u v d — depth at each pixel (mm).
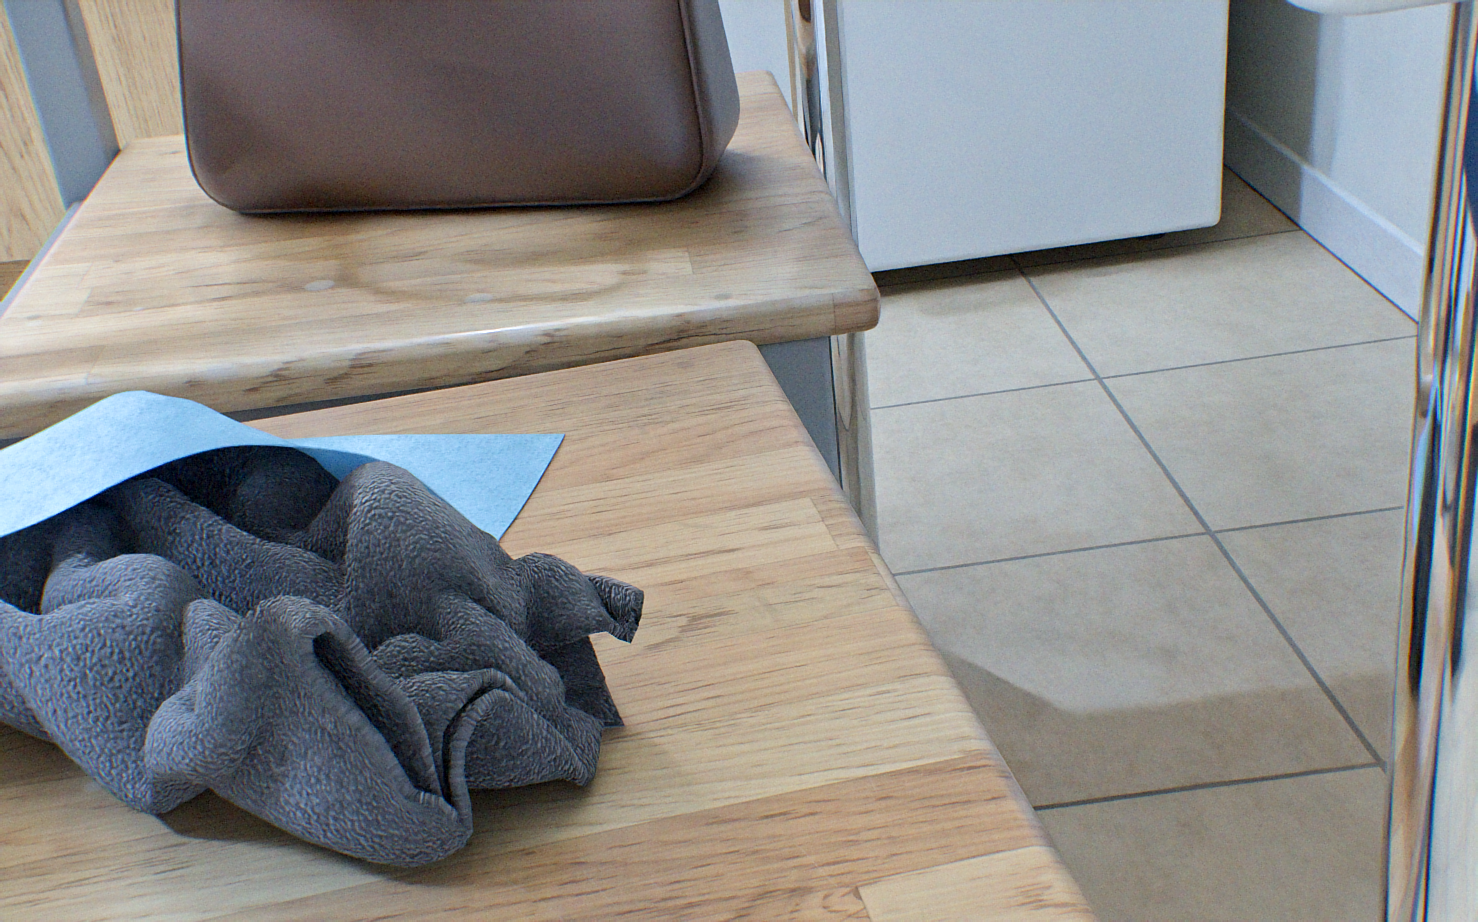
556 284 876
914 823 481
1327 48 2032
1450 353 304
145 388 821
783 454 686
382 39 946
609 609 533
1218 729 1282
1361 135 1970
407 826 466
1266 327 1894
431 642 495
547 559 528
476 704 469
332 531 548
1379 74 1910
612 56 927
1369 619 1389
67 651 505
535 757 488
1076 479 1634
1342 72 2000
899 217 2007
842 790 496
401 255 934
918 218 2010
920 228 2016
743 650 565
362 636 515
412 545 499
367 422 749
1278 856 1158
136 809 506
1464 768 331
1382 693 1303
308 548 552
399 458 713
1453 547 316
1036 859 464
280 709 469
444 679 473
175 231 1002
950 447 1716
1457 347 301
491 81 940
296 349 830
